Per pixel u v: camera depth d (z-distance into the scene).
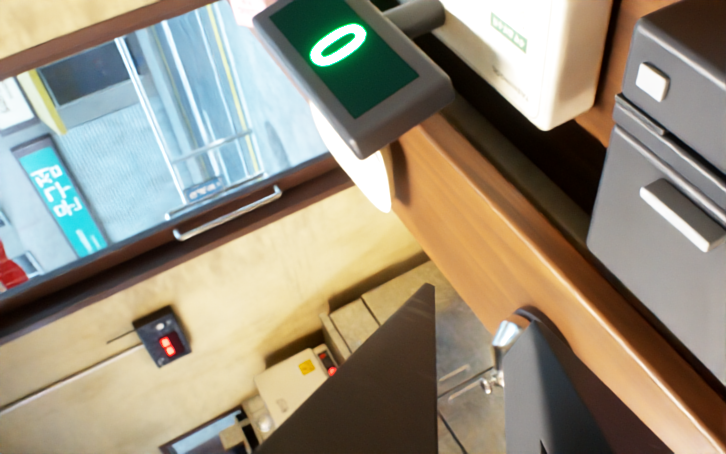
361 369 0.076
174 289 2.717
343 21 0.664
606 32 0.558
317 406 0.067
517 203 0.585
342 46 0.646
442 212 0.693
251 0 0.969
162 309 2.741
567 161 0.703
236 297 2.924
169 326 2.776
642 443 0.084
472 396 2.820
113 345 2.758
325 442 0.063
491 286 0.661
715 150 0.356
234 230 2.674
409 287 3.187
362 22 0.655
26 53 1.866
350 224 2.971
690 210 0.383
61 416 2.882
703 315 0.420
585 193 0.698
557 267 0.540
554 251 0.550
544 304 0.577
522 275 0.591
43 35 1.863
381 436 0.067
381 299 3.159
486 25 0.610
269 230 2.757
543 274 0.556
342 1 0.680
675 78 0.360
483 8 0.603
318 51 0.652
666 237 0.421
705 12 0.366
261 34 0.698
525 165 0.759
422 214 0.747
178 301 2.772
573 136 0.675
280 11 0.701
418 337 0.088
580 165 0.685
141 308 2.699
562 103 0.588
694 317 0.429
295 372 3.155
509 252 0.595
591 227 0.491
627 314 0.508
